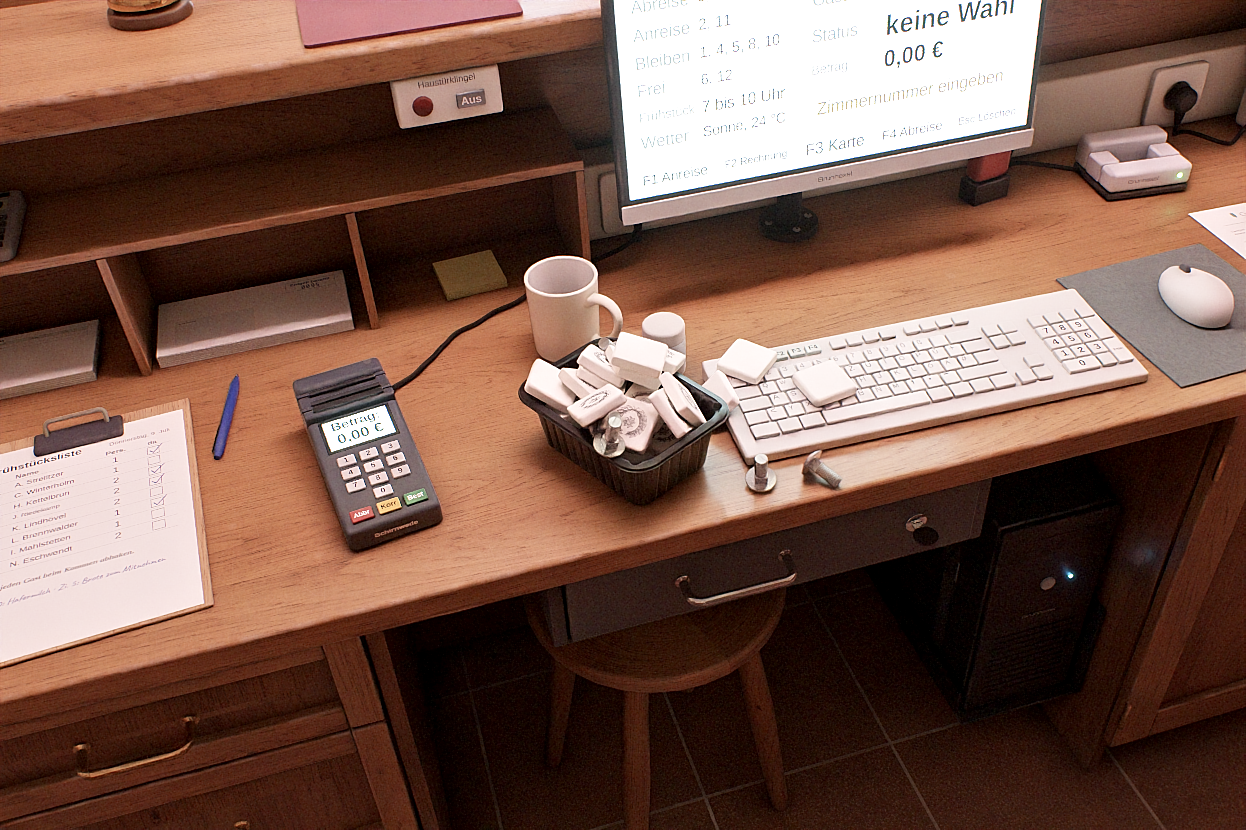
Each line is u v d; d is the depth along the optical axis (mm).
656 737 1790
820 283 1375
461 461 1165
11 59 1150
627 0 1133
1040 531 1433
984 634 1541
